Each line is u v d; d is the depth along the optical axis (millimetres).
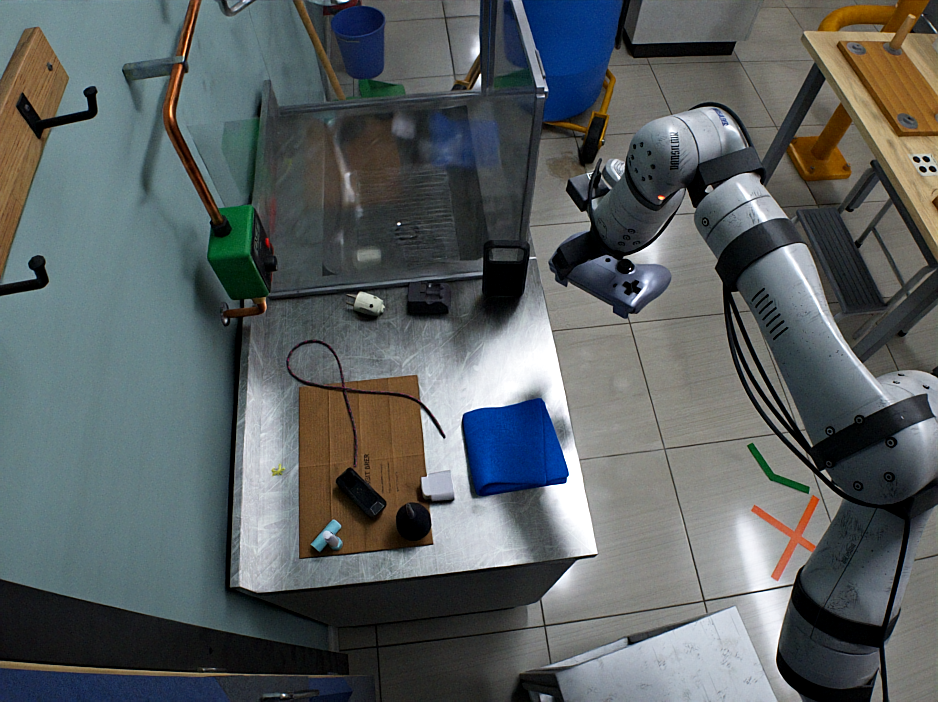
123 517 620
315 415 1051
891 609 468
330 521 965
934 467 418
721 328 2079
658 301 2130
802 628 524
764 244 499
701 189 551
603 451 1867
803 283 481
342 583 924
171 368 788
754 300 511
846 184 2418
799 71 2767
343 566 936
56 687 271
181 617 723
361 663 1578
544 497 992
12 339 470
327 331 1136
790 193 2386
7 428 453
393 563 940
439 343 1126
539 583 1187
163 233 800
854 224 2315
